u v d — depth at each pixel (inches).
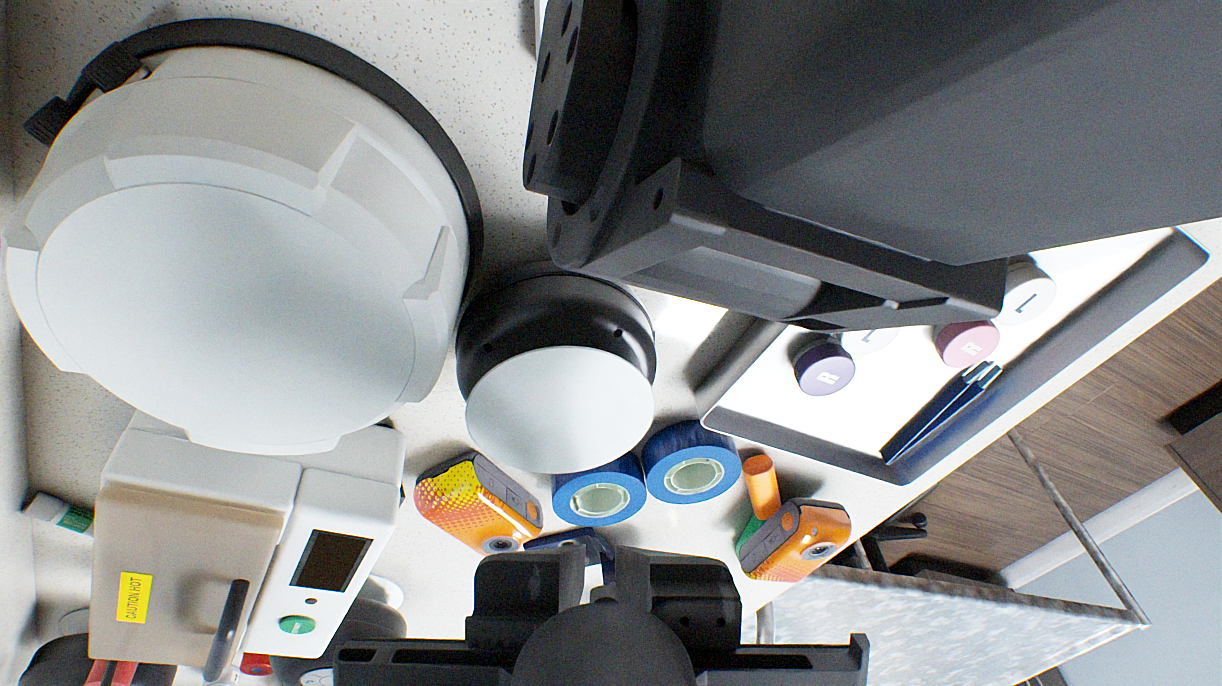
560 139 4.14
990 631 44.48
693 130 3.61
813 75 2.42
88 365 8.26
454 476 14.03
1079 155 2.28
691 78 3.70
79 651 16.24
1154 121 2.00
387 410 9.58
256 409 9.17
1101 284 12.83
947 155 2.46
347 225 7.43
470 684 7.77
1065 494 94.10
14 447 12.04
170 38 7.73
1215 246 12.68
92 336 7.95
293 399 9.12
